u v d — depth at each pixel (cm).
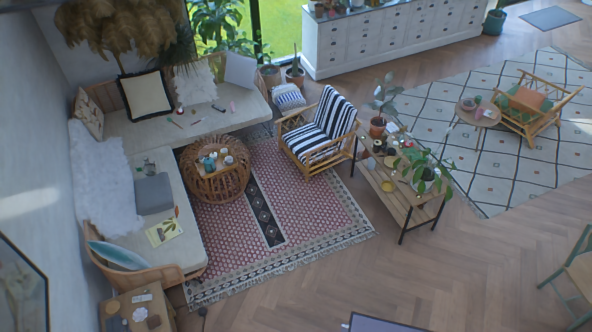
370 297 351.3
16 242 200.2
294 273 367.4
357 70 579.8
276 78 535.5
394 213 384.2
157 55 384.6
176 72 452.1
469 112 449.0
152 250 333.1
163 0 375.6
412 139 482.4
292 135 448.4
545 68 577.1
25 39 337.2
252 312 343.5
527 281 359.7
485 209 412.4
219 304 348.6
